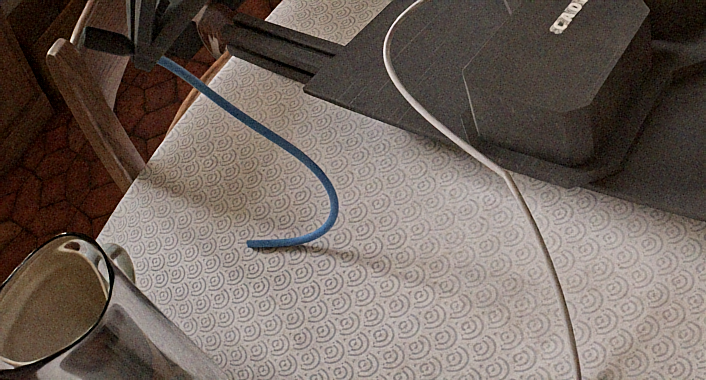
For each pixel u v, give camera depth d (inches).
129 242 16.92
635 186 16.34
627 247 16.71
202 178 19.29
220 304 15.46
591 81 16.23
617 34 17.51
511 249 16.95
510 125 16.58
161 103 69.19
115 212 17.86
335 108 21.64
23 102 61.62
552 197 18.22
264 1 83.79
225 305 15.45
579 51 17.12
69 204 55.61
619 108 17.46
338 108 21.63
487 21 22.03
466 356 14.47
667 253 16.44
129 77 73.37
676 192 16.06
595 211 17.72
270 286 16.10
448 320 15.32
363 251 17.09
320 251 17.10
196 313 15.09
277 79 22.97
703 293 15.37
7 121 58.78
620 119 17.66
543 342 14.70
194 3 12.57
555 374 13.97
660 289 15.61
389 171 19.36
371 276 16.43
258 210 18.28
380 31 22.11
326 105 21.78
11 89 59.84
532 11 18.58
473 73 16.81
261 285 16.11
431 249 17.08
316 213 18.18
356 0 26.40
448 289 16.06
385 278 16.38
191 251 16.91
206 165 19.74
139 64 12.56
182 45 77.82
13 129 60.19
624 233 17.07
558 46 17.34
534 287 15.98
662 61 19.27
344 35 24.70
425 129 18.45
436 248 17.10
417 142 20.22
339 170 19.48
